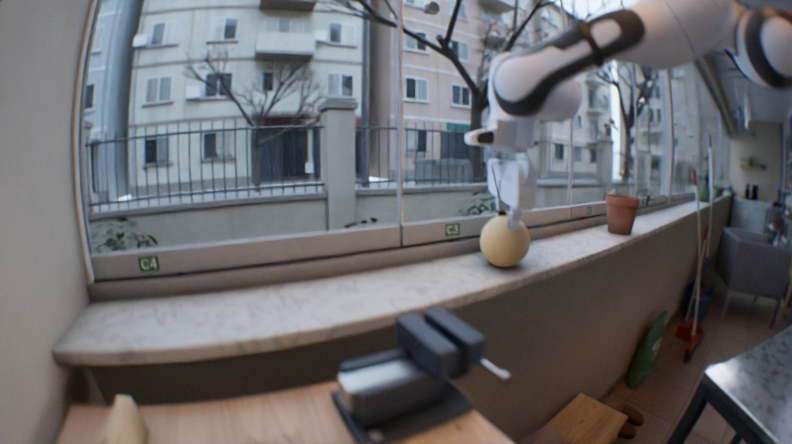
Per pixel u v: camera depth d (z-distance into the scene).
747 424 0.170
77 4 0.237
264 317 0.403
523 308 0.712
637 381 1.254
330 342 0.495
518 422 0.841
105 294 0.380
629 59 0.304
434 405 0.320
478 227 0.733
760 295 1.351
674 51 0.262
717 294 2.098
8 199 0.164
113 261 0.393
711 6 0.184
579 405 0.929
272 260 0.532
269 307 0.434
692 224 1.695
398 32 0.574
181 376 0.384
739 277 1.518
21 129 0.179
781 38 0.102
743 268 1.488
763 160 3.715
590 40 0.311
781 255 1.182
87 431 0.184
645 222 1.028
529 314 0.729
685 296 2.044
